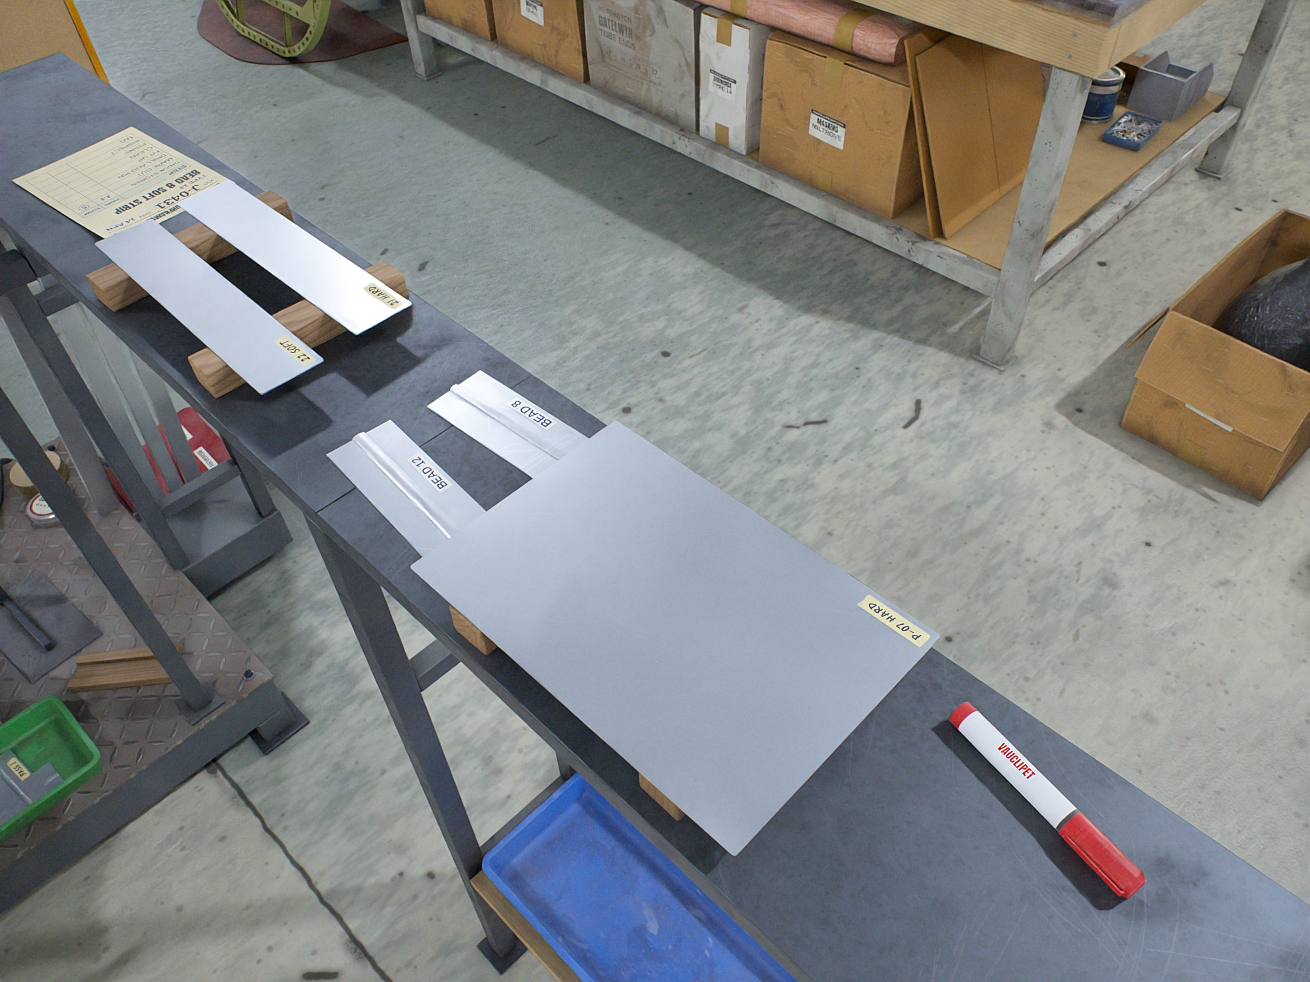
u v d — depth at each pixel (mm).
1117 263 2714
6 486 2073
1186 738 1777
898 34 2281
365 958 1577
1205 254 2727
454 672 1922
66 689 1738
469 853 1303
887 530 2119
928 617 1968
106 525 1990
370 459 824
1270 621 1934
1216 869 579
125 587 1464
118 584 1452
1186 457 2212
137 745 1661
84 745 1659
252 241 994
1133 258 2726
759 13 2464
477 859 1328
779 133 2595
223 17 3995
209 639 1798
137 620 1509
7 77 1324
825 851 594
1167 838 592
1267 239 2319
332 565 867
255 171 3200
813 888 579
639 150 3204
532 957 1568
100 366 1670
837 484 2212
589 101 3016
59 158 1176
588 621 674
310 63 3705
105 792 1607
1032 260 2230
